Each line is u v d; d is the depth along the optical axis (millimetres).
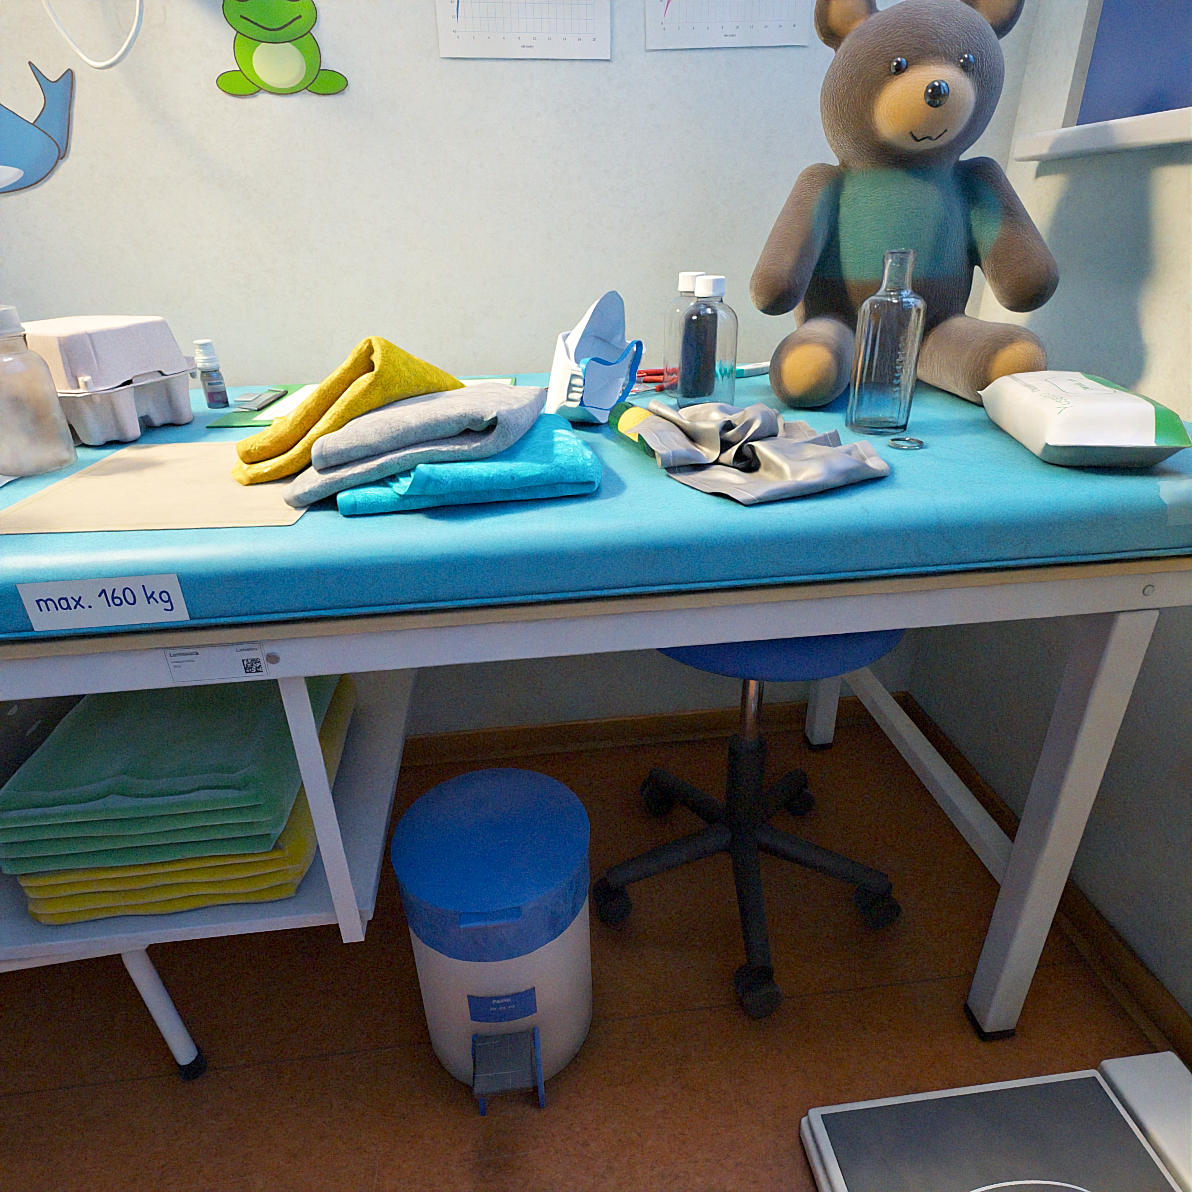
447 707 1338
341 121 942
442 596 531
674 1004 929
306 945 1019
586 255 1041
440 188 986
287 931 1040
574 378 697
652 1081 847
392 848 779
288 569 509
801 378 781
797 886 1088
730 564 545
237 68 907
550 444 591
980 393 752
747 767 977
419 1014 926
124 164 936
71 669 544
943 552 560
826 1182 721
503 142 971
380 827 816
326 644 558
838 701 1417
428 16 906
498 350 1083
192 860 692
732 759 987
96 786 688
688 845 1031
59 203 946
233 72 907
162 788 687
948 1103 760
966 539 558
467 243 1018
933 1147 725
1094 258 909
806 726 1374
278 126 937
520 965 752
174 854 679
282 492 564
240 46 897
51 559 499
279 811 684
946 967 966
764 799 1102
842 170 840
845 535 546
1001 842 849
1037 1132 734
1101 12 863
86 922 713
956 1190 693
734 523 538
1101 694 666
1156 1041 869
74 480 644
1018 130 1024
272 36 896
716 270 1069
